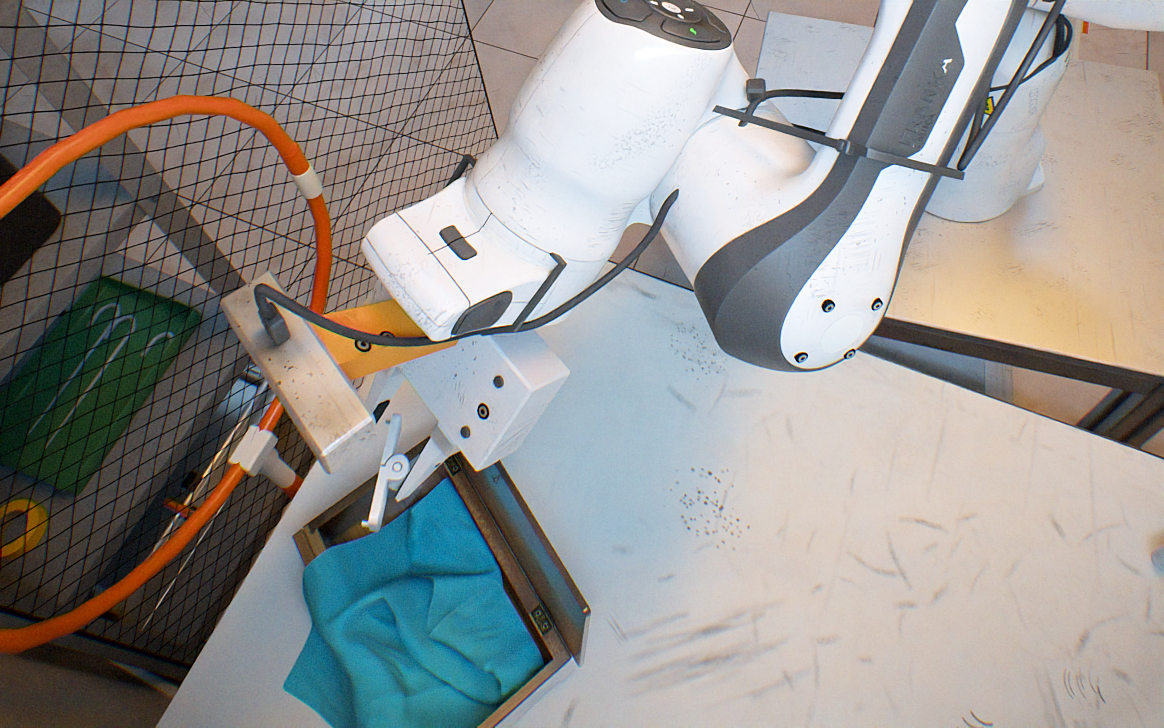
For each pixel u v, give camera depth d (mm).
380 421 755
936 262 893
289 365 375
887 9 386
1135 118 1007
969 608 653
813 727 608
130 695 1055
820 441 734
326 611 615
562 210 424
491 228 431
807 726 609
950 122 396
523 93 435
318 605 619
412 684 610
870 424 743
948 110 391
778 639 643
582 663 598
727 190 427
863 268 397
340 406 366
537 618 618
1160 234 908
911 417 746
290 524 702
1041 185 943
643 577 671
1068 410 1512
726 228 415
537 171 421
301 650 645
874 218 394
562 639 637
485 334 442
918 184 401
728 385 768
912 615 651
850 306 398
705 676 629
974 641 639
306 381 371
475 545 673
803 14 2159
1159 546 676
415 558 675
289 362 376
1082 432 734
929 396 757
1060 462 719
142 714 981
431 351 448
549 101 416
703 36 415
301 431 369
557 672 600
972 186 891
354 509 680
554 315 442
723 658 636
